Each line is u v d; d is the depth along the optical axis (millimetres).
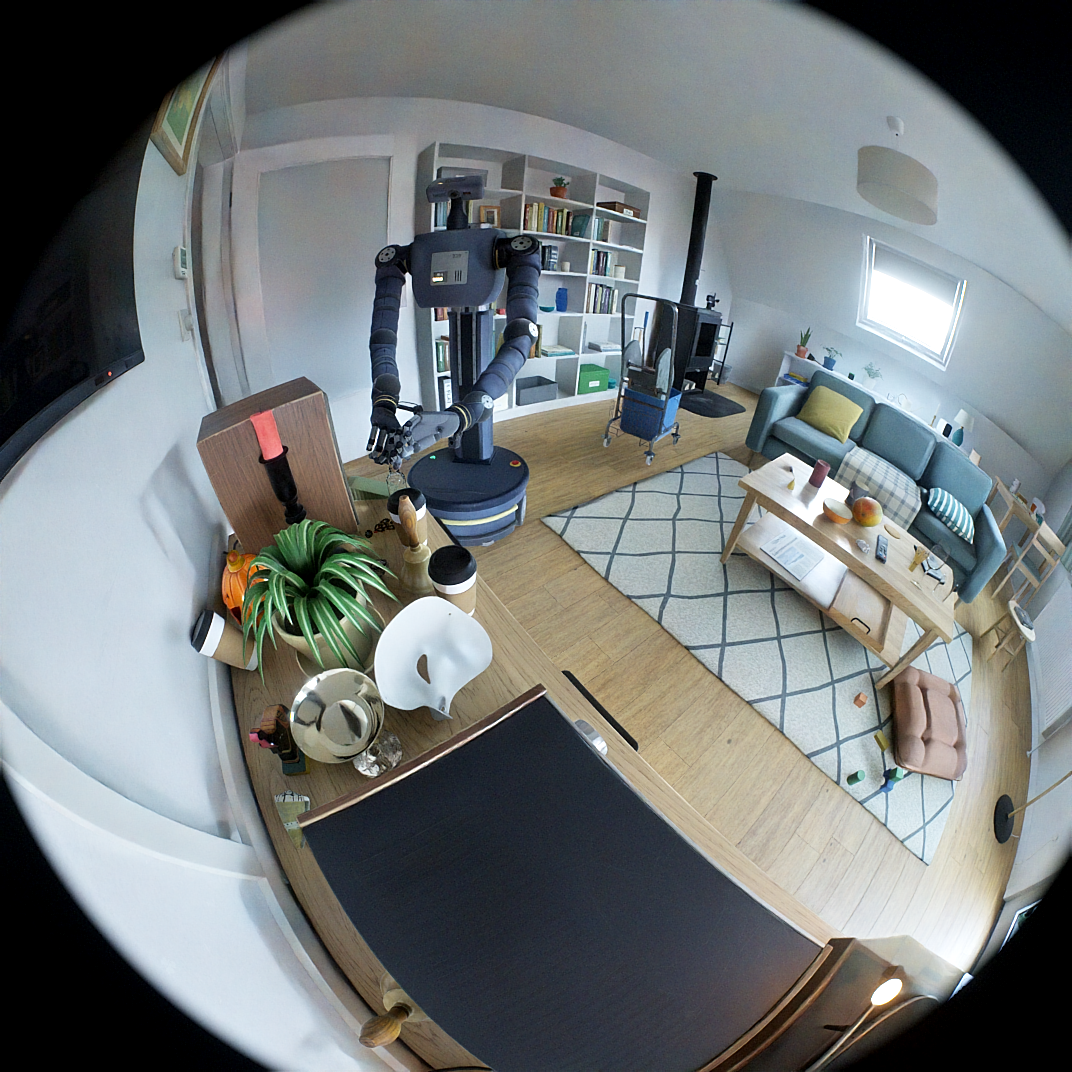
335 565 348
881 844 594
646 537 1677
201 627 325
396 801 238
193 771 202
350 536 443
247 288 1042
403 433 612
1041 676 708
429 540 653
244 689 381
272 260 1053
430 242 850
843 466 1734
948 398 2139
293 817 255
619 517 1776
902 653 1186
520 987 126
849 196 1281
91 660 115
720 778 879
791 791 819
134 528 250
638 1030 88
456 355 1263
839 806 746
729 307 3871
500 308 2121
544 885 200
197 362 567
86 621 123
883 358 2624
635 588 1431
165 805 128
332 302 1431
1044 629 854
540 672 475
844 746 900
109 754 92
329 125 757
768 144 1093
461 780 262
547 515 1732
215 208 631
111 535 194
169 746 184
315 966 122
